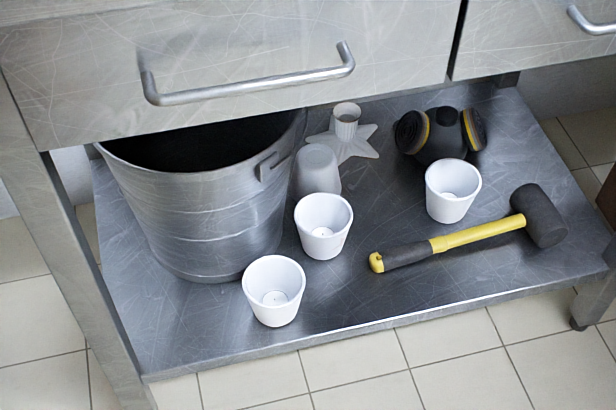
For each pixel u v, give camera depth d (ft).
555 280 3.587
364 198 3.888
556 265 3.642
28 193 2.089
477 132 3.869
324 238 3.399
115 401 3.847
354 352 4.053
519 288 3.554
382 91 2.069
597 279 3.689
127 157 3.390
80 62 1.720
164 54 1.765
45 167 2.035
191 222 3.027
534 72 4.793
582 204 3.892
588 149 5.059
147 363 3.266
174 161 3.730
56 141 1.897
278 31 1.801
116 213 3.792
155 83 1.830
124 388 3.212
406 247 3.581
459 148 3.949
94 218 4.599
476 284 3.563
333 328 3.396
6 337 4.068
